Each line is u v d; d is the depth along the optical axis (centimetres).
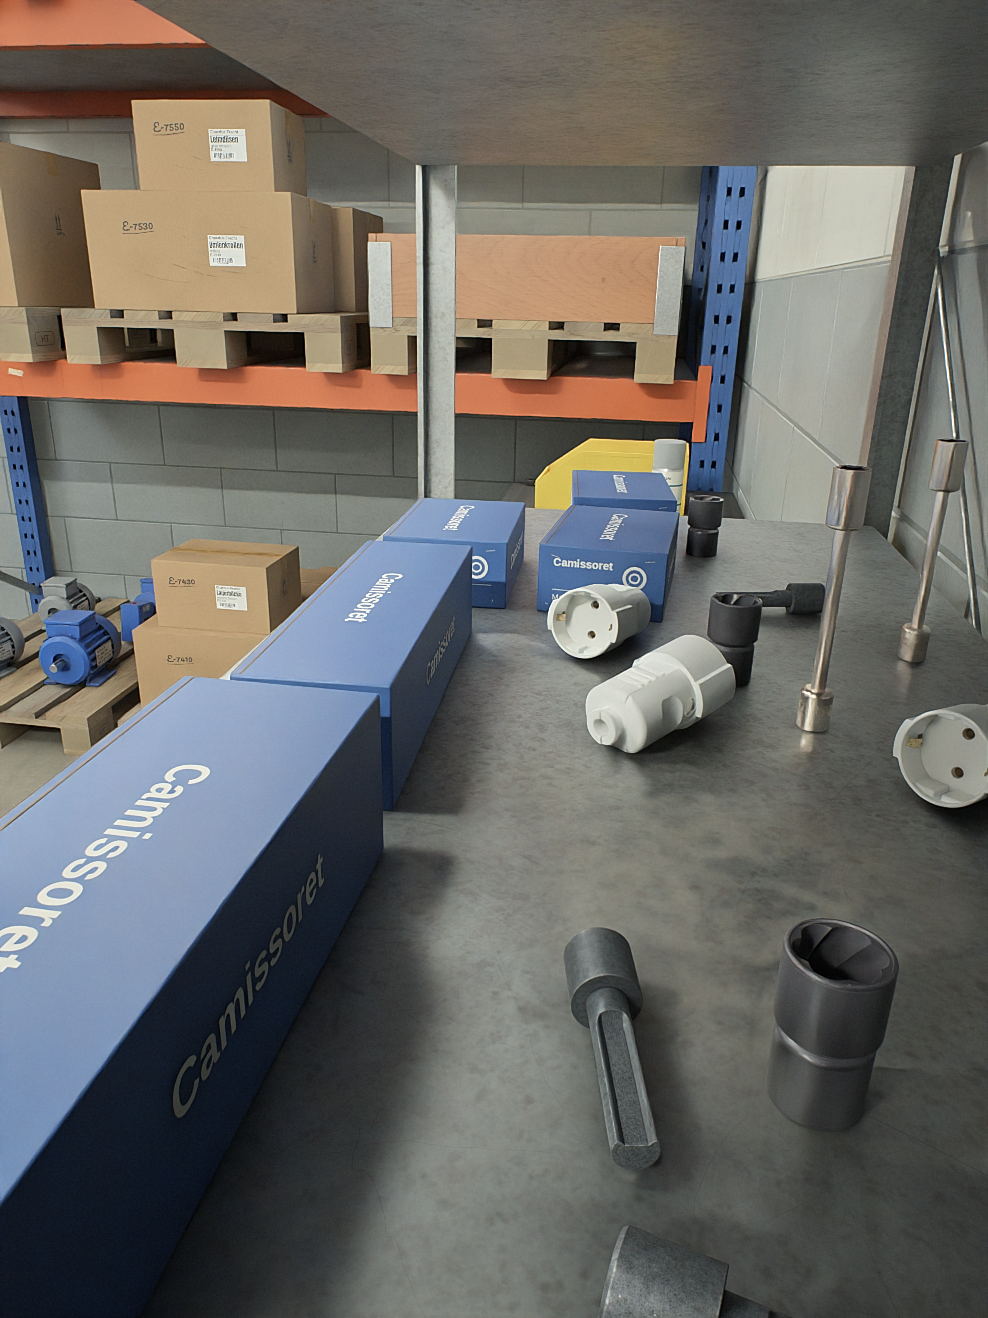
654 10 40.6
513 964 32.0
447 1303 21.2
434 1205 23.4
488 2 40.0
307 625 45.8
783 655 60.4
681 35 44.3
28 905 23.1
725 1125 25.9
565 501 223.1
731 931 33.9
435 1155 24.8
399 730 41.4
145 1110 20.1
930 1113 26.4
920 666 59.1
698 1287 19.4
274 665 40.9
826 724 49.6
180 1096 21.7
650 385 253.9
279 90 334.8
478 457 378.3
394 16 42.3
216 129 247.5
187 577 292.8
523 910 34.8
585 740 48.2
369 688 39.2
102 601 419.6
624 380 254.5
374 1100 26.4
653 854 38.5
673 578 76.6
